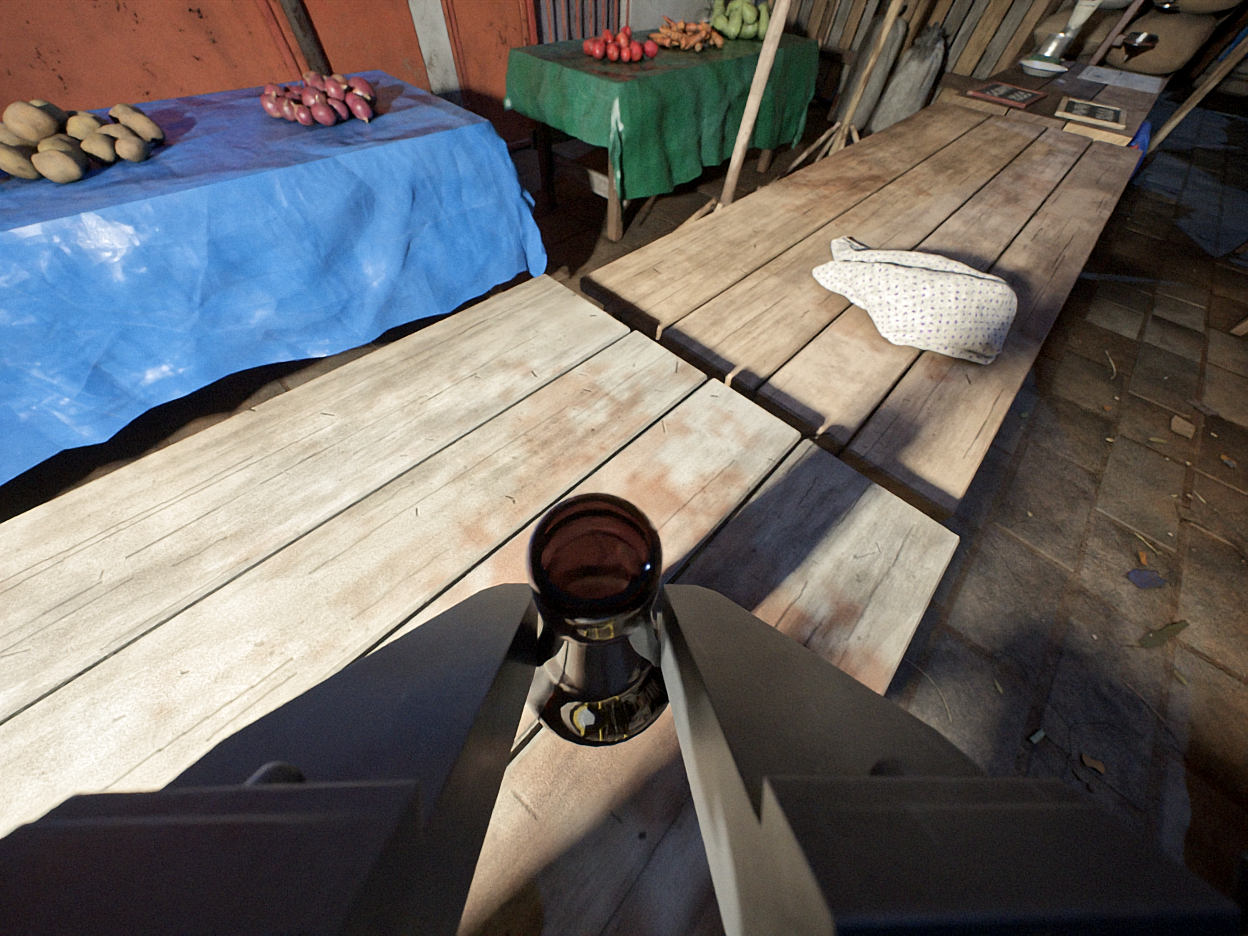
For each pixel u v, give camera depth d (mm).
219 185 855
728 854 52
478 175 1189
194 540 283
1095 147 1004
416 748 52
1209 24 1929
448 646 77
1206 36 1989
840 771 50
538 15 2462
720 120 1943
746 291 553
